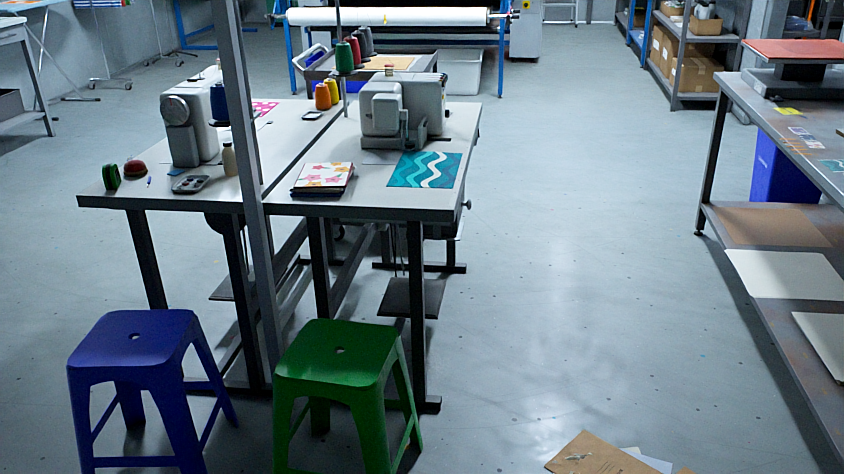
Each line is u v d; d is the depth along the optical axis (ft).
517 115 17.314
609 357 8.096
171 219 11.927
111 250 10.886
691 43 18.403
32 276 10.160
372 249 10.745
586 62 22.802
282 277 9.590
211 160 7.232
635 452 6.696
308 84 9.668
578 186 12.946
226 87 5.547
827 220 10.023
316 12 17.643
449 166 6.943
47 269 10.349
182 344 6.007
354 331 6.030
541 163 14.118
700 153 14.485
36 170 14.312
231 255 6.749
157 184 6.650
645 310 9.004
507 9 17.604
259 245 6.215
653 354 8.132
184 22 26.543
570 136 15.694
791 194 10.999
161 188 6.553
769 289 8.287
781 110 8.071
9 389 7.766
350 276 7.796
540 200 12.376
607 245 10.716
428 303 8.321
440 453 6.736
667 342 8.347
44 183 13.620
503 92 19.427
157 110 18.391
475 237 11.060
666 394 7.473
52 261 10.582
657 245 10.684
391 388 7.654
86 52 20.731
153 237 11.287
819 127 7.459
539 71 21.731
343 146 7.589
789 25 16.179
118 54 22.357
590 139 15.470
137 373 5.671
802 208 10.424
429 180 6.604
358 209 6.094
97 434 6.399
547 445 6.807
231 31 5.345
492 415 7.220
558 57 23.613
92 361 5.702
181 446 5.950
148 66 23.551
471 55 20.246
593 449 6.725
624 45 25.325
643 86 19.744
